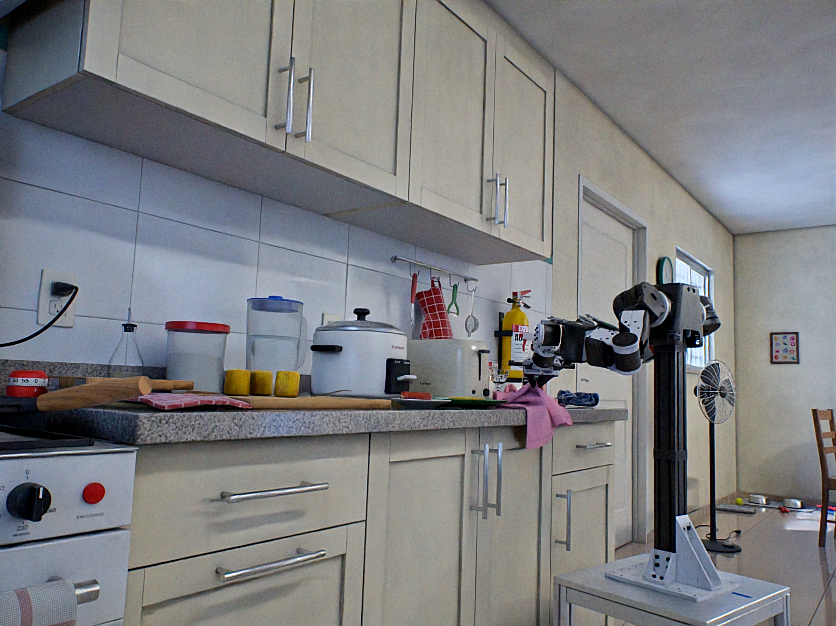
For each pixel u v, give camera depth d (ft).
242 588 3.346
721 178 16.432
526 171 7.886
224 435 3.102
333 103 5.242
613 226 13.835
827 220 19.875
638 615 5.013
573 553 6.560
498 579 5.378
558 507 6.261
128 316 4.588
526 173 7.884
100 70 3.697
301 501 3.651
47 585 2.197
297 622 3.633
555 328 5.395
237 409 3.457
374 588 4.115
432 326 7.499
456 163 6.656
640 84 11.627
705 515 17.629
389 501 4.301
